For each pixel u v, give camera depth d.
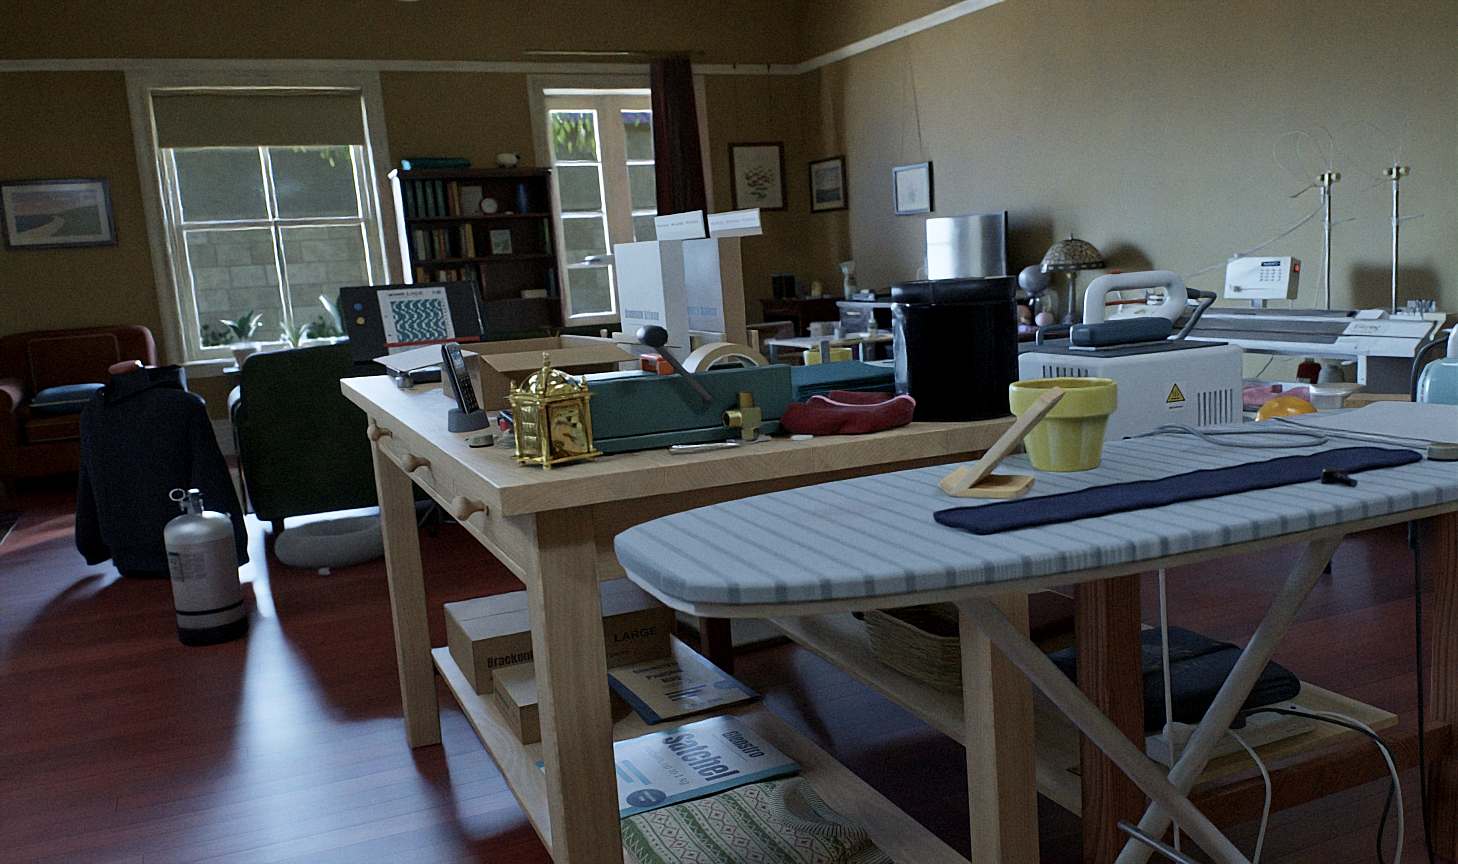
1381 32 4.346
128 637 3.583
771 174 8.406
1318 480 1.100
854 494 1.151
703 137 8.171
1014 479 1.138
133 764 2.625
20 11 6.540
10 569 4.551
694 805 1.714
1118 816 1.599
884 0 7.300
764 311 8.425
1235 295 4.737
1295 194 4.787
